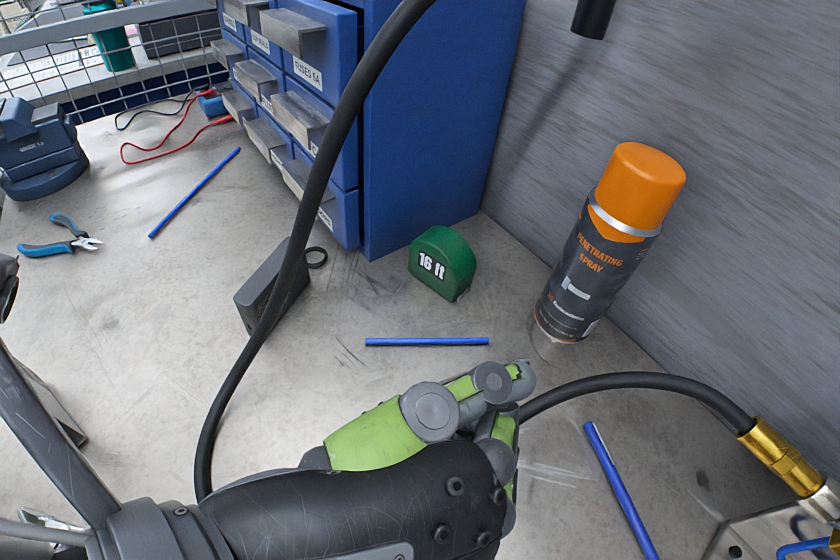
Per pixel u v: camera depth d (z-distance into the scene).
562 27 0.313
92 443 0.272
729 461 0.300
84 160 0.528
